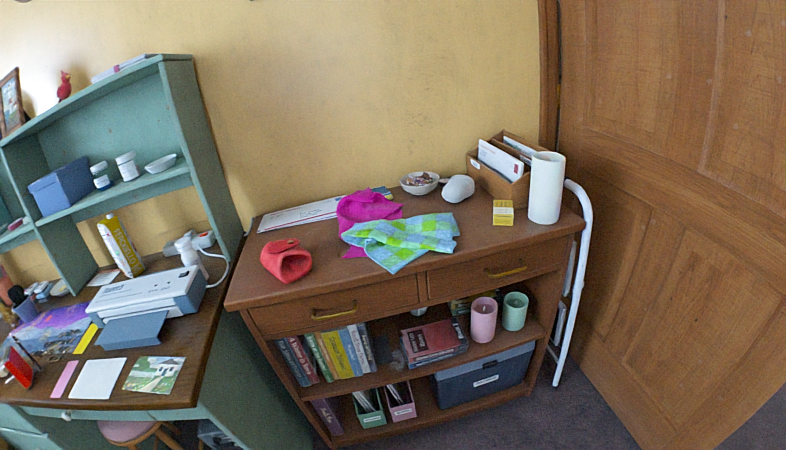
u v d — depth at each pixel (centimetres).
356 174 94.6
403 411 98.5
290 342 73.7
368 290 64.7
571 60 83.5
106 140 66.0
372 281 61.2
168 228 87.5
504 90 91.0
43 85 53.0
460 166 100.8
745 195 42.0
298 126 83.6
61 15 45.9
